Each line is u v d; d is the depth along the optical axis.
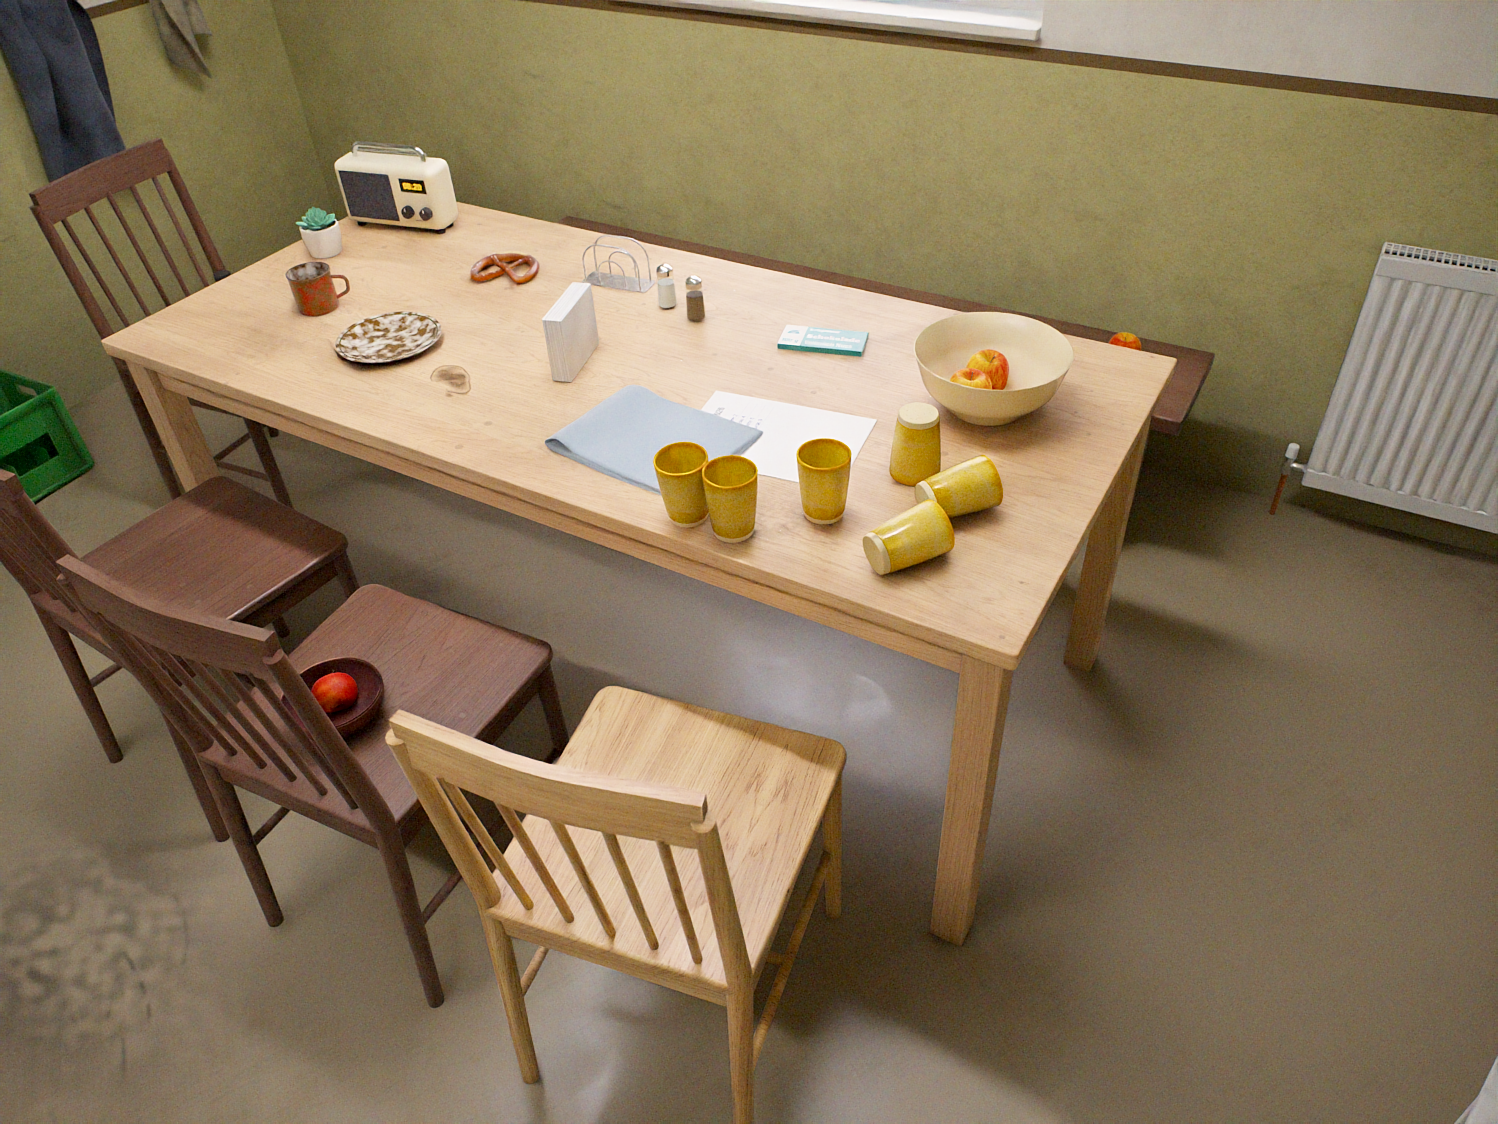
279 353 2.124
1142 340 2.627
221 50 3.539
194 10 3.334
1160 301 2.712
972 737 1.592
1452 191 2.268
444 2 3.282
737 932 1.299
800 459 1.624
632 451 1.809
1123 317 2.784
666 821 1.138
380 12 3.429
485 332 2.156
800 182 3.027
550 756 2.028
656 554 1.750
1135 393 1.897
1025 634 1.457
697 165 3.165
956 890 1.835
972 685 1.529
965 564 1.570
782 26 2.792
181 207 3.578
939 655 1.557
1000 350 1.930
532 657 1.878
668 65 3.023
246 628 1.336
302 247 2.500
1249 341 2.658
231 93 3.612
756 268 2.327
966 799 1.682
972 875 1.792
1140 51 2.410
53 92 3.107
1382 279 2.335
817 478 1.587
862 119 2.829
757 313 2.173
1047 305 2.869
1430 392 2.419
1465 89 2.158
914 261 2.991
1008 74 2.580
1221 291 2.623
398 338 2.142
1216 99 2.390
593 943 1.463
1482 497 2.493
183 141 3.518
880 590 1.535
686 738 1.727
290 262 2.440
